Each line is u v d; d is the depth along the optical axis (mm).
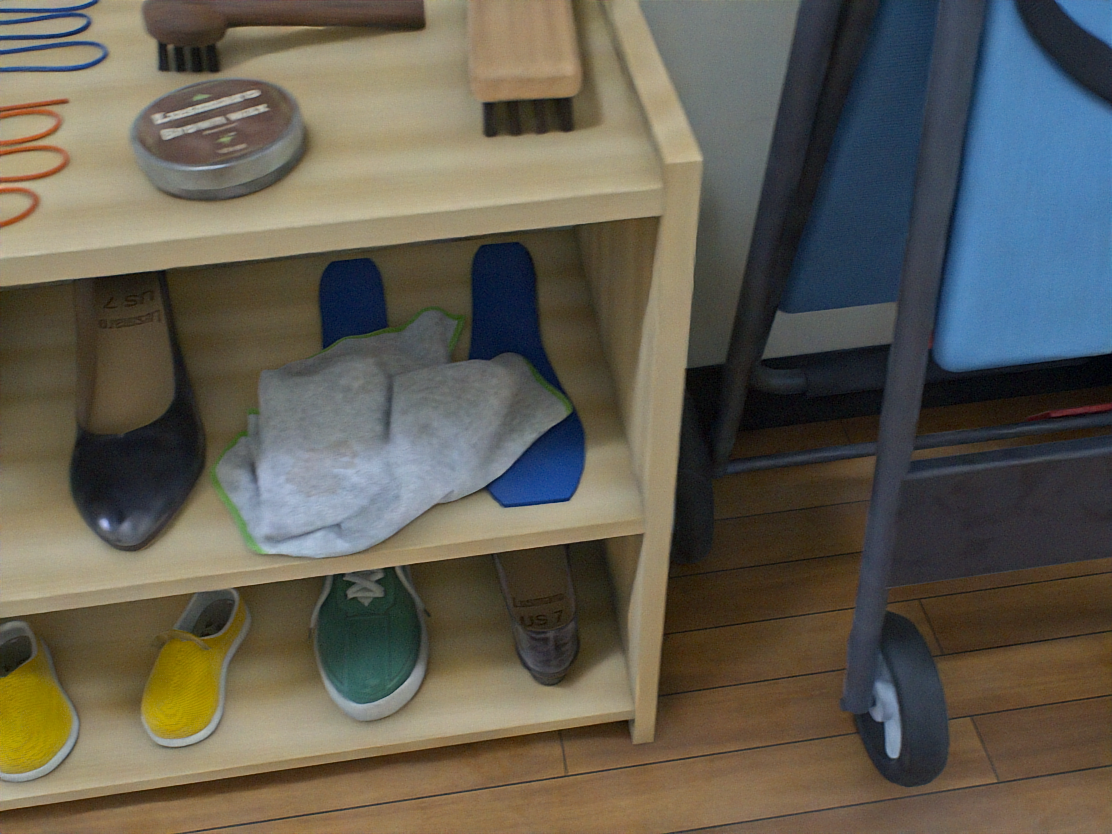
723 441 898
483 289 785
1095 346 634
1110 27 542
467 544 638
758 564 980
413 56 552
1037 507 707
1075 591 951
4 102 531
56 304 792
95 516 630
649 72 512
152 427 662
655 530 655
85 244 452
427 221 465
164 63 534
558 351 744
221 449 690
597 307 752
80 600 624
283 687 841
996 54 542
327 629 828
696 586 965
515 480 661
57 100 527
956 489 688
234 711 828
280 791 845
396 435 639
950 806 823
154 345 723
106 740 814
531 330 753
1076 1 533
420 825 824
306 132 506
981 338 621
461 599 892
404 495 619
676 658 916
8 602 616
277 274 809
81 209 469
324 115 516
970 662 906
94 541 642
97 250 452
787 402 1067
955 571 731
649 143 492
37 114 523
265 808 836
